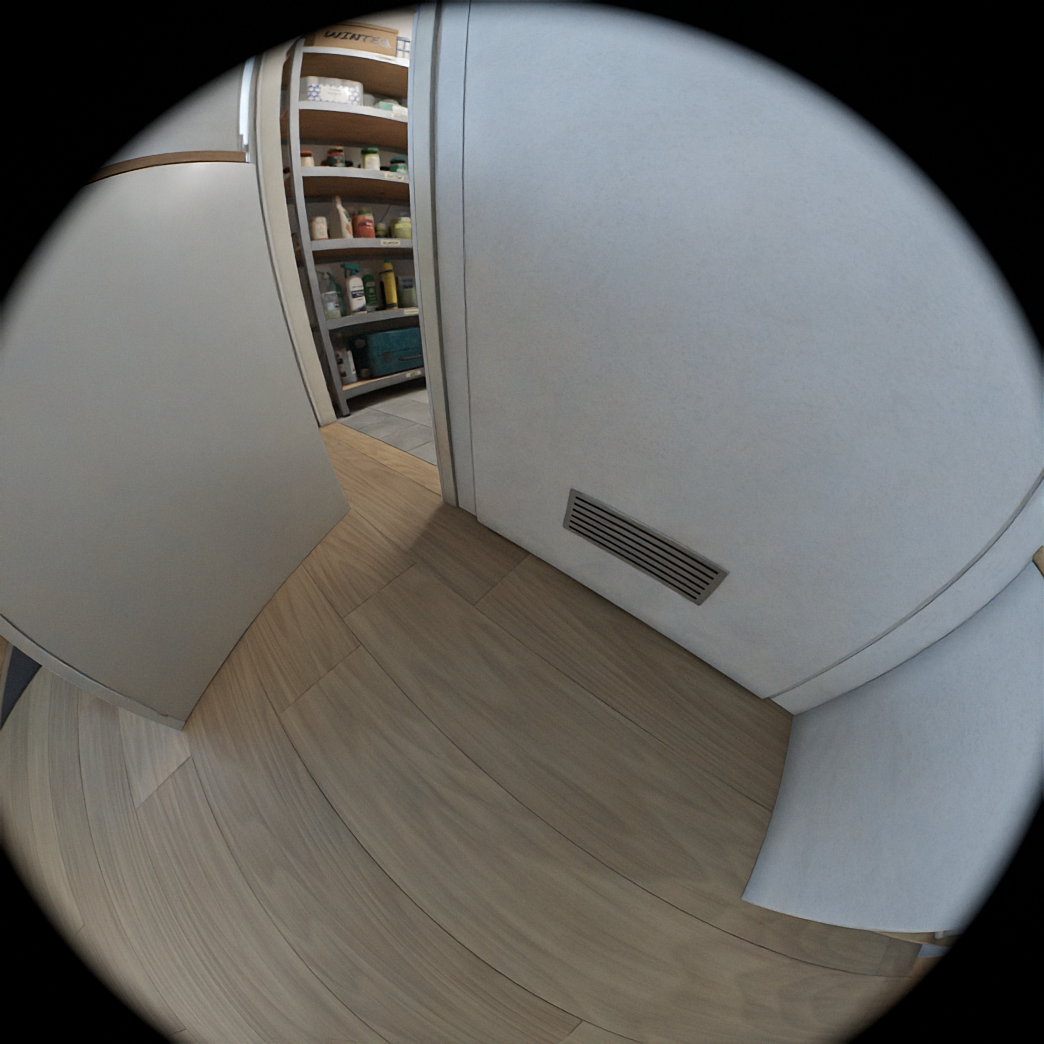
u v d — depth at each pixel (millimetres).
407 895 227
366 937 182
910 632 173
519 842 280
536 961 179
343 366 1088
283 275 602
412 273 1174
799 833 201
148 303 124
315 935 169
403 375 1286
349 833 267
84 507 143
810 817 203
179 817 213
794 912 121
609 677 430
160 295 132
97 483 153
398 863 252
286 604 491
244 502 392
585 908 223
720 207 102
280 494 465
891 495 141
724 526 292
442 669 432
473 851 270
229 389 297
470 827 290
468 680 422
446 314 366
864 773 168
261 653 419
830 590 229
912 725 136
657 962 162
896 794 112
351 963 154
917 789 91
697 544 331
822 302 105
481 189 184
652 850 264
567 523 465
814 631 265
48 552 102
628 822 292
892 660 201
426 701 397
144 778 226
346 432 1045
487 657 448
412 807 300
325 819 274
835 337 115
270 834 243
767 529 256
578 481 402
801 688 333
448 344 405
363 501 713
